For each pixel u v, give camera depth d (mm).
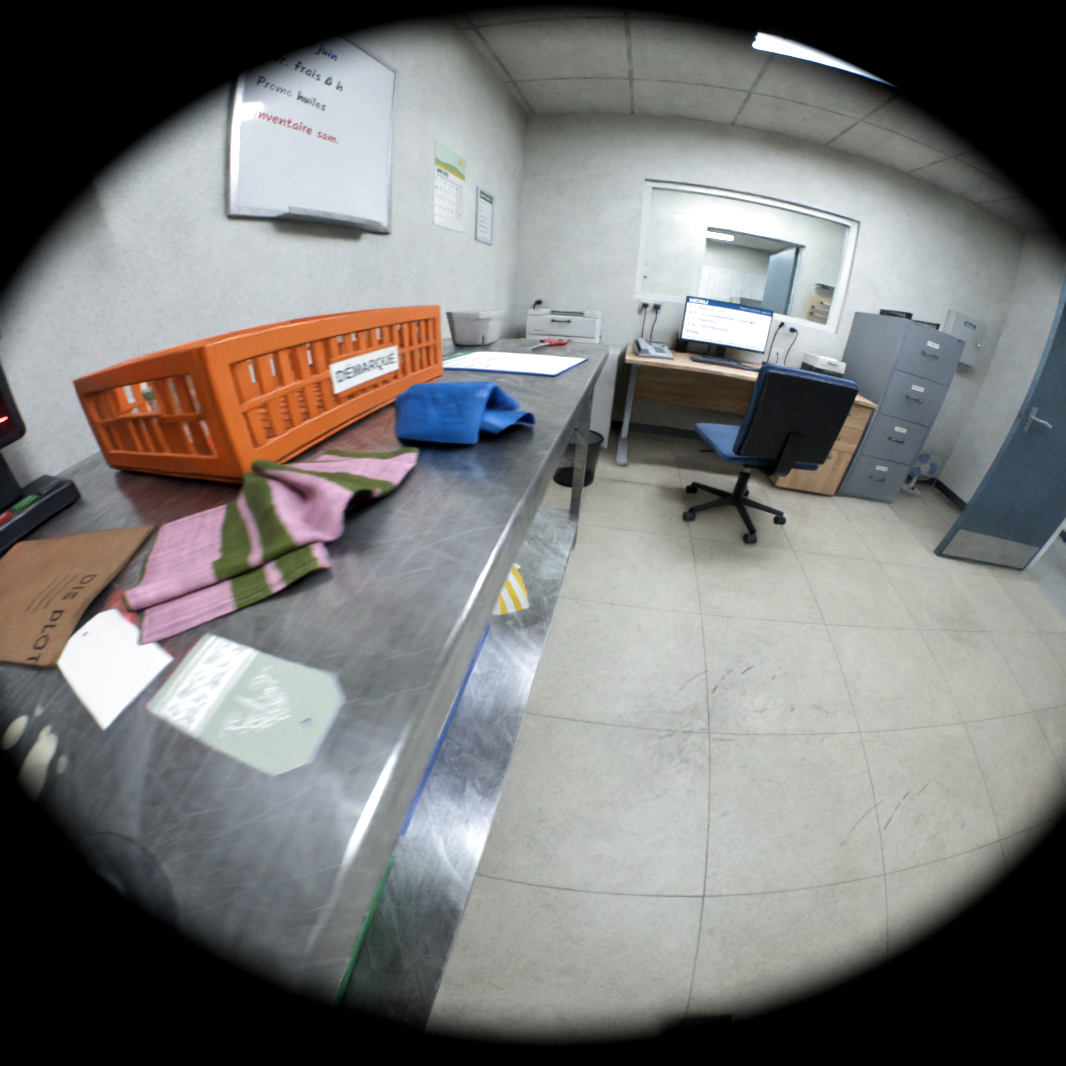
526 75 913
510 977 349
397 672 148
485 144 1160
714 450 1553
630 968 368
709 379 2321
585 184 1703
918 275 1558
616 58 731
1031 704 764
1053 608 1194
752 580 1460
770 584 1440
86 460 342
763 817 676
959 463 2199
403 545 222
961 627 1172
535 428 395
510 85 1011
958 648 1076
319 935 53
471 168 1161
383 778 108
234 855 68
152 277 351
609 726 936
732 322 2005
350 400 379
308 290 723
